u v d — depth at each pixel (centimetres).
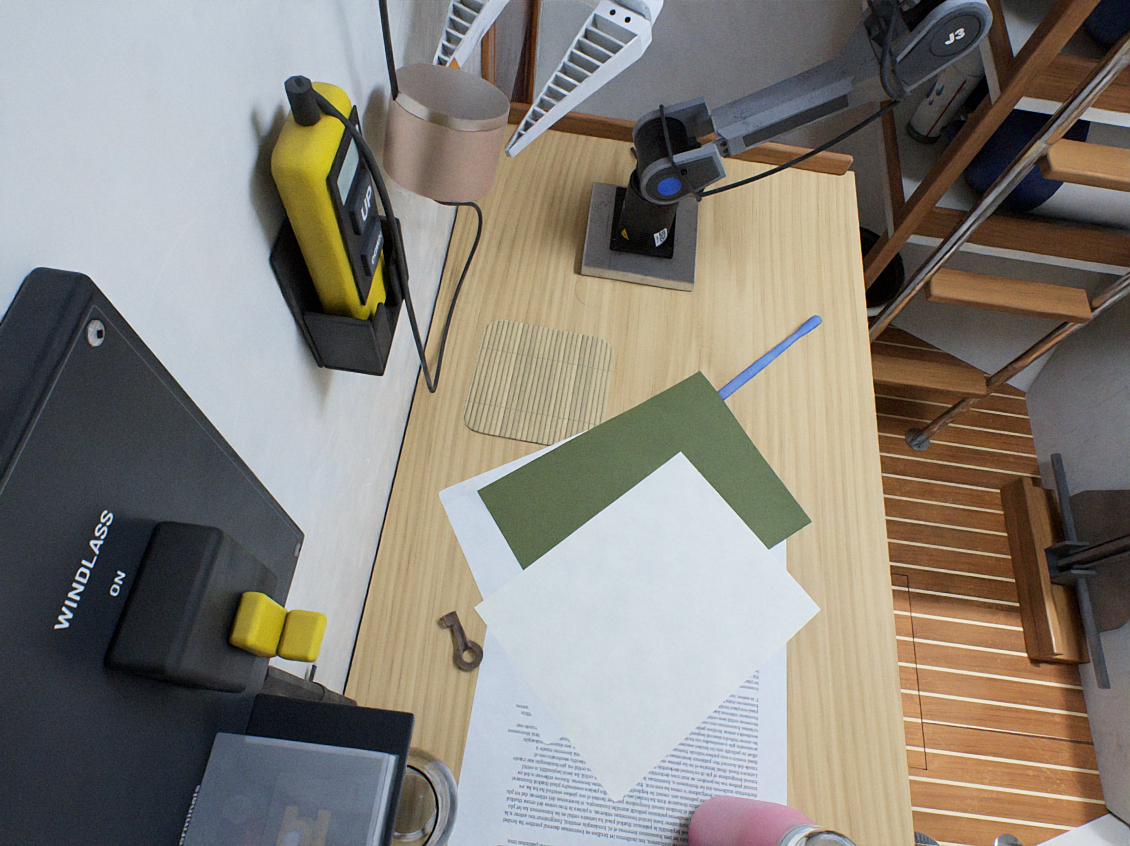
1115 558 144.3
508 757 64.0
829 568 74.6
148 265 25.0
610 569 72.1
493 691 66.3
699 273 89.9
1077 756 147.7
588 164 96.2
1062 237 117.0
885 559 75.6
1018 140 110.2
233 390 33.3
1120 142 107.6
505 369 81.0
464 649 67.0
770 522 76.1
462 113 45.4
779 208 96.0
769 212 95.5
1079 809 143.3
